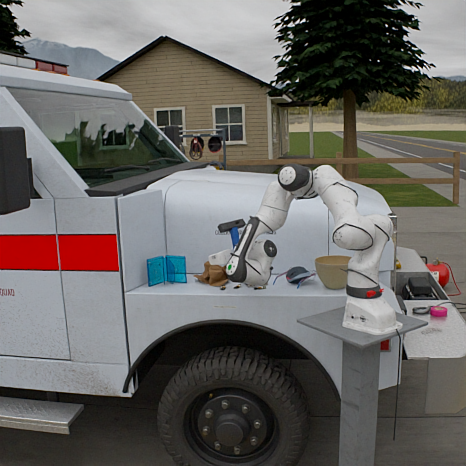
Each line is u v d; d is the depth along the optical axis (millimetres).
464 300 5317
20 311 2542
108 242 2406
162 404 2539
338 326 1987
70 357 2554
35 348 2569
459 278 6101
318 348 2357
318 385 3689
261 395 2454
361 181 12173
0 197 2063
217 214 2659
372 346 2011
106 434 3124
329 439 3007
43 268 2479
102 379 2544
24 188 2205
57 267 2467
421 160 11885
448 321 2608
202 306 2398
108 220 2387
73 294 2481
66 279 2472
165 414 2526
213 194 2705
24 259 2485
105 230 2398
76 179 2418
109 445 3004
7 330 2574
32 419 2467
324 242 2604
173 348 3096
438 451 2802
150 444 3016
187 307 2409
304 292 2359
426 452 2804
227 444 2492
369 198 2873
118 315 2466
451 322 2592
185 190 2742
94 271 2442
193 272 2728
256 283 2181
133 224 2466
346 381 2070
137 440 3059
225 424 2473
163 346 3071
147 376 3917
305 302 2326
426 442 2901
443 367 2205
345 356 2058
